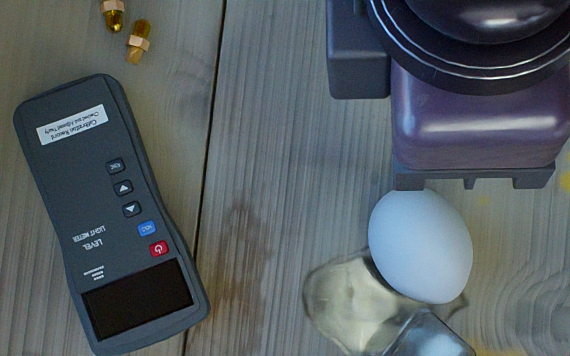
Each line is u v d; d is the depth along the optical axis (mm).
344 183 619
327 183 619
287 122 622
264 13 630
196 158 618
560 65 267
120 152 583
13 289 605
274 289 610
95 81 588
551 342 611
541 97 268
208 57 626
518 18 244
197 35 627
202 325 606
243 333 606
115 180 581
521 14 244
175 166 617
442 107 269
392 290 612
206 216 614
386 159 622
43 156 582
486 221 619
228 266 611
